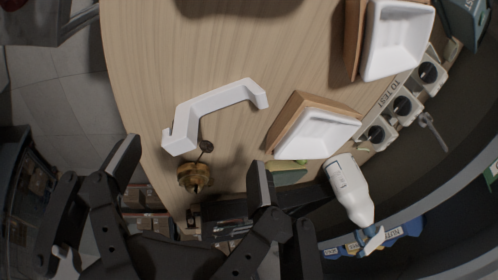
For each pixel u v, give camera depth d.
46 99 0.653
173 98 0.163
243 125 0.225
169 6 0.094
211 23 0.115
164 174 0.274
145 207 2.015
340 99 0.231
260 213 0.089
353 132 0.220
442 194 0.188
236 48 0.140
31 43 0.091
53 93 0.667
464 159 0.206
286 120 0.190
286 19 0.126
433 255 0.221
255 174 0.108
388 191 0.470
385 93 0.237
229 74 0.160
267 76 0.173
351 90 0.221
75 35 0.513
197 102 0.164
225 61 0.147
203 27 0.116
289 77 0.180
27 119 0.608
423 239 0.286
